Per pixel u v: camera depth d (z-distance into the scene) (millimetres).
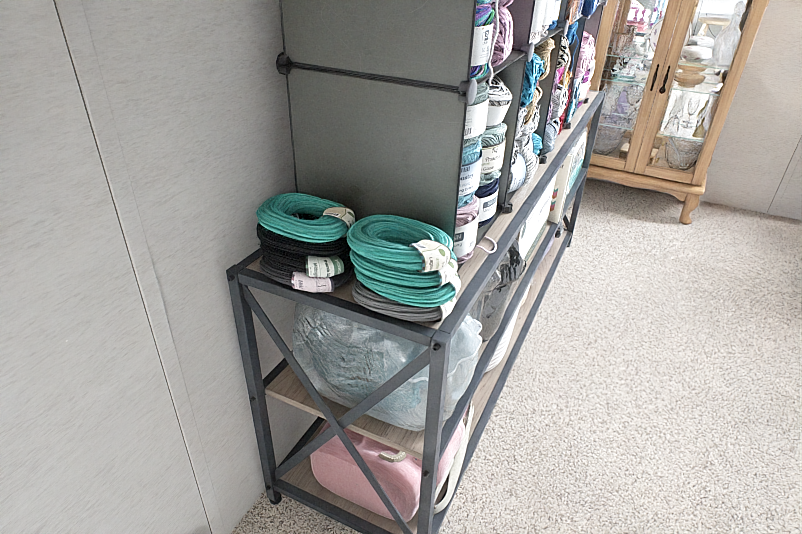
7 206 576
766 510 1261
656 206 2622
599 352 1712
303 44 777
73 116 615
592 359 1688
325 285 829
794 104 2338
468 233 875
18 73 551
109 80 644
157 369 843
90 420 751
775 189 2528
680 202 2669
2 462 648
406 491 1053
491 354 1158
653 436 1432
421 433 974
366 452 1086
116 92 656
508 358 1563
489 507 1250
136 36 661
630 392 1567
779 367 1672
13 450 657
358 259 772
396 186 827
